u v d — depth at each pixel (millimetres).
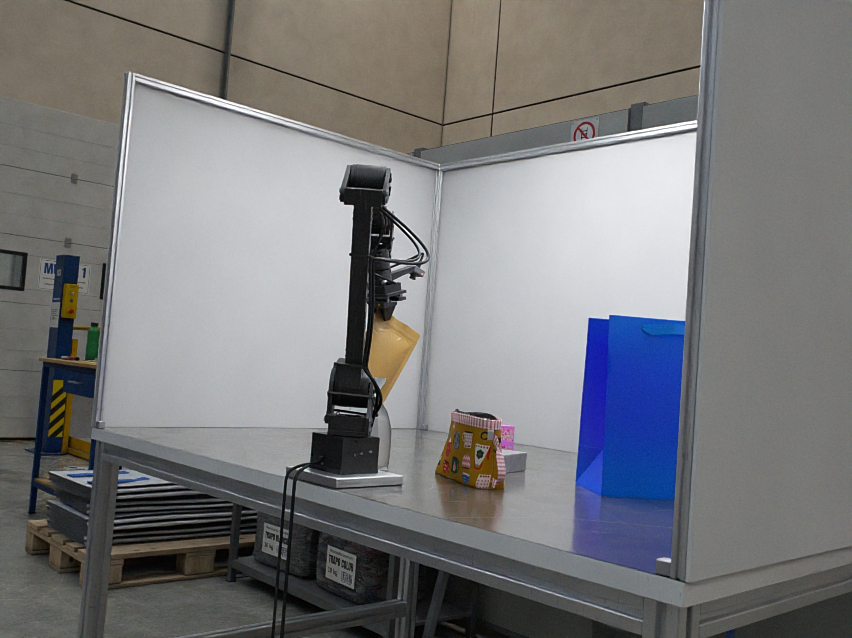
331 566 3374
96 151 8775
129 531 3821
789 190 1138
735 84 1034
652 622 1018
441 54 12097
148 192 2320
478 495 1531
